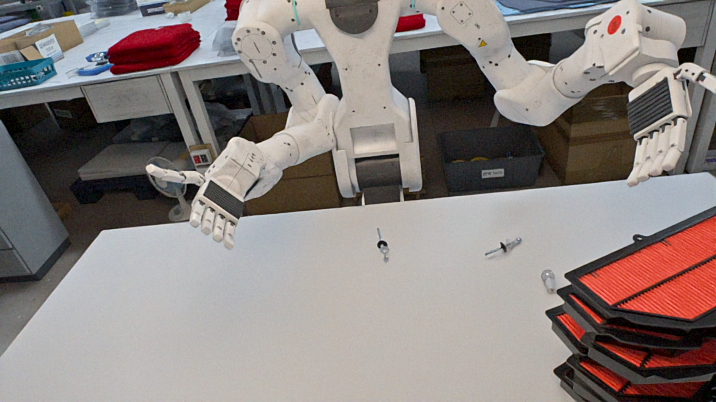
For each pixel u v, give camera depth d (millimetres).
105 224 2753
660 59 656
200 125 2237
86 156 3692
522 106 1007
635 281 562
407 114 1104
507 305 801
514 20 1894
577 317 582
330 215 1112
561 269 852
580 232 929
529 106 992
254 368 769
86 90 2161
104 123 4303
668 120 627
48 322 939
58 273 2405
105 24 3424
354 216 1094
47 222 2451
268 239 1068
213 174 829
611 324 545
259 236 1083
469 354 730
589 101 2122
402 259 942
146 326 889
